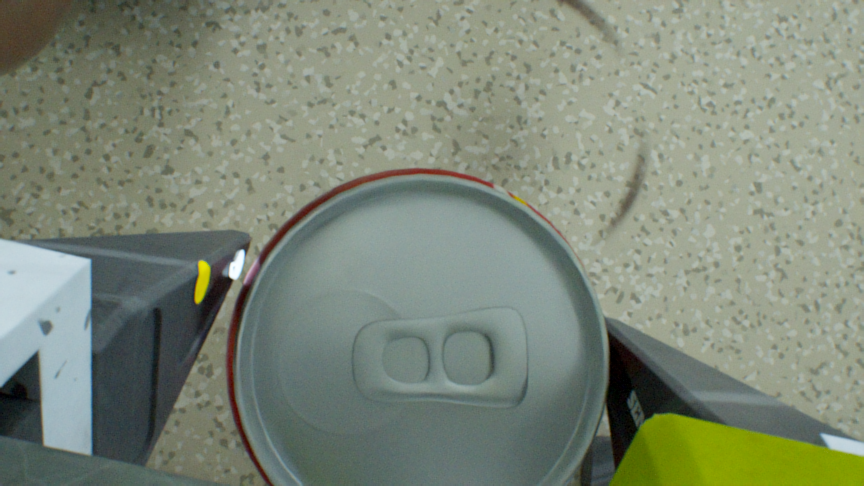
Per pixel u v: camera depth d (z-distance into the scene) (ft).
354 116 0.732
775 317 0.752
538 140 0.749
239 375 0.317
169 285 0.256
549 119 0.753
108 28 0.717
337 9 0.744
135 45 0.718
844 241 0.771
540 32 0.764
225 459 0.679
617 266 0.741
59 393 0.178
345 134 0.729
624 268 0.742
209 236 0.355
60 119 0.702
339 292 0.336
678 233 0.752
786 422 0.272
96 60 0.712
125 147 0.705
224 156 0.714
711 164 0.766
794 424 0.272
